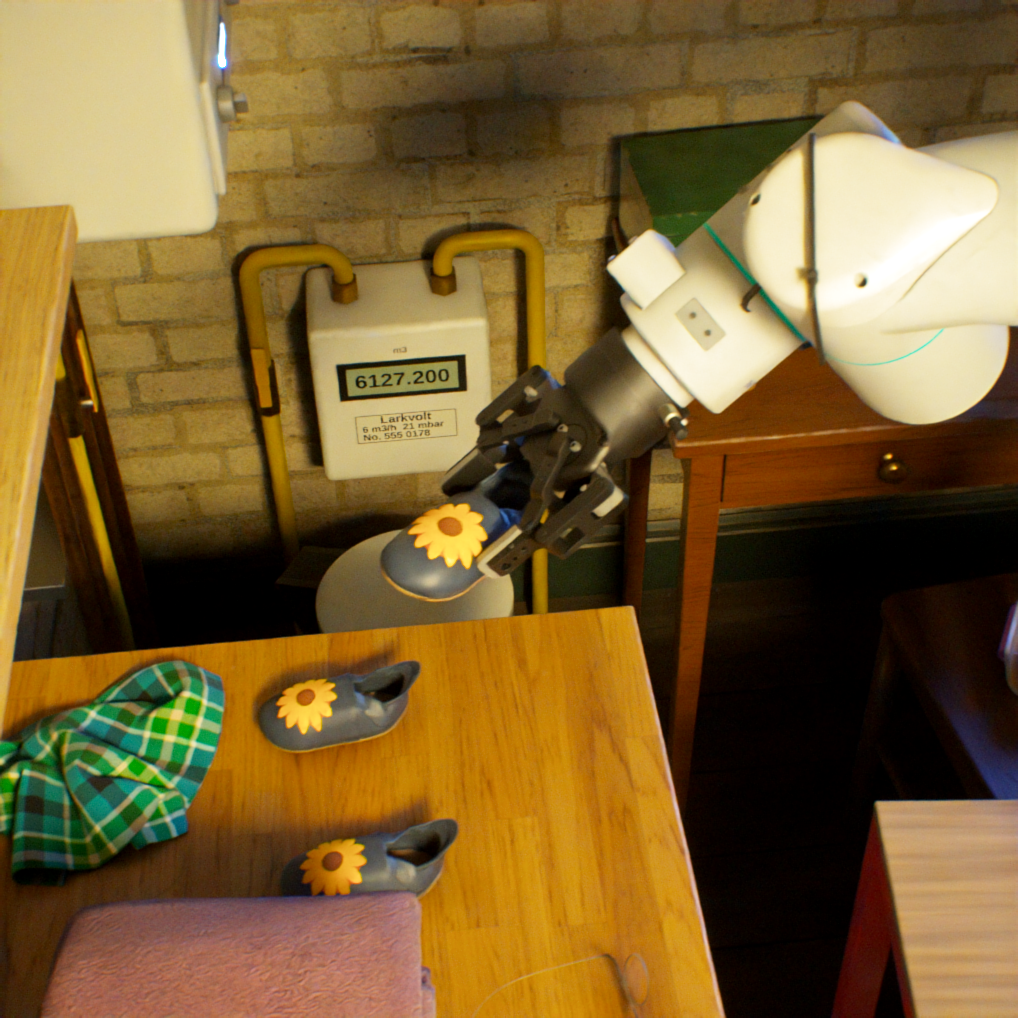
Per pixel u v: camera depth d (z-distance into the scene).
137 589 2.180
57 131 1.377
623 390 1.039
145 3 1.310
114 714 1.375
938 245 0.832
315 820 1.309
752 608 2.725
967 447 1.974
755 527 2.690
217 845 1.294
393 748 1.360
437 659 1.431
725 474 1.965
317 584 2.194
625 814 1.305
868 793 2.344
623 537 2.675
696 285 1.016
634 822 1.299
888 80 2.182
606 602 2.744
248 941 1.004
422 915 1.242
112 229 1.445
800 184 0.866
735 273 1.007
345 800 1.323
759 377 1.049
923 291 0.849
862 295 0.842
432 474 2.566
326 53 2.076
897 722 2.541
